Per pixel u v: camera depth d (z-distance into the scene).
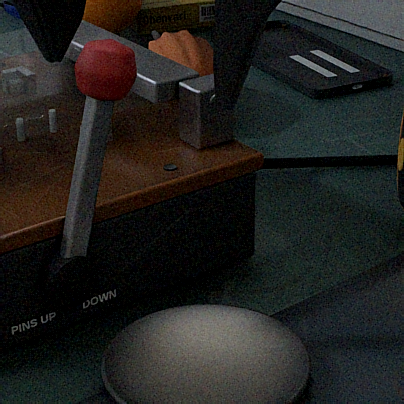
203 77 0.431
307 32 0.752
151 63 0.446
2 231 0.365
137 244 0.404
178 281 0.426
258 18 0.141
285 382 0.358
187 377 0.370
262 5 0.138
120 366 0.367
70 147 0.433
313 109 0.626
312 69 0.690
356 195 0.516
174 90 0.431
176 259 0.421
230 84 0.161
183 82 0.426
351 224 0.487
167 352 0.381
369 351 0.387
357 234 0.478
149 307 0.422
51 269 0.372
